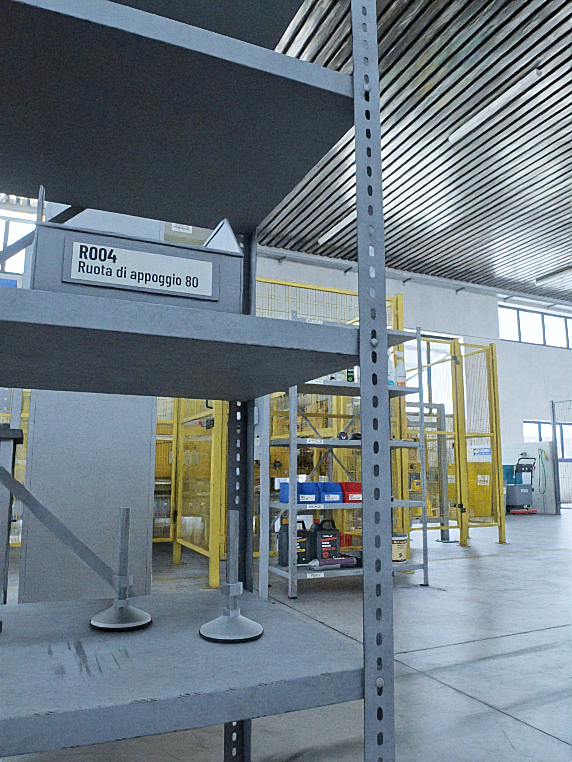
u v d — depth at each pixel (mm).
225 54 618
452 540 6053
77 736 465
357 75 685
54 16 552
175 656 612
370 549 598
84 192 917
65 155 807
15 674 545
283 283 4087
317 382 3536
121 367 706
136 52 605
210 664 588
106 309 527
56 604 845
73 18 555
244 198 939
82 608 824
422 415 3822
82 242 544
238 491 1015
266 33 991
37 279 525
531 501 10026
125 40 587
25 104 690
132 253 563
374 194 668
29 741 450
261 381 809
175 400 4664
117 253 556
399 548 3684
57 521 889
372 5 713
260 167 842
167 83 656
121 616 722
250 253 1085
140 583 2272
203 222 1030
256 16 952
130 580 748
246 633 672
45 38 582
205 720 509
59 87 660
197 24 969
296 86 661
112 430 2314
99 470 2271
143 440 2359
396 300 4480
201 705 510
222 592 702
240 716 522
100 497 2258
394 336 3892
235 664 589
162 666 579
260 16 952
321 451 5935
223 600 891
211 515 3645
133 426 2351
